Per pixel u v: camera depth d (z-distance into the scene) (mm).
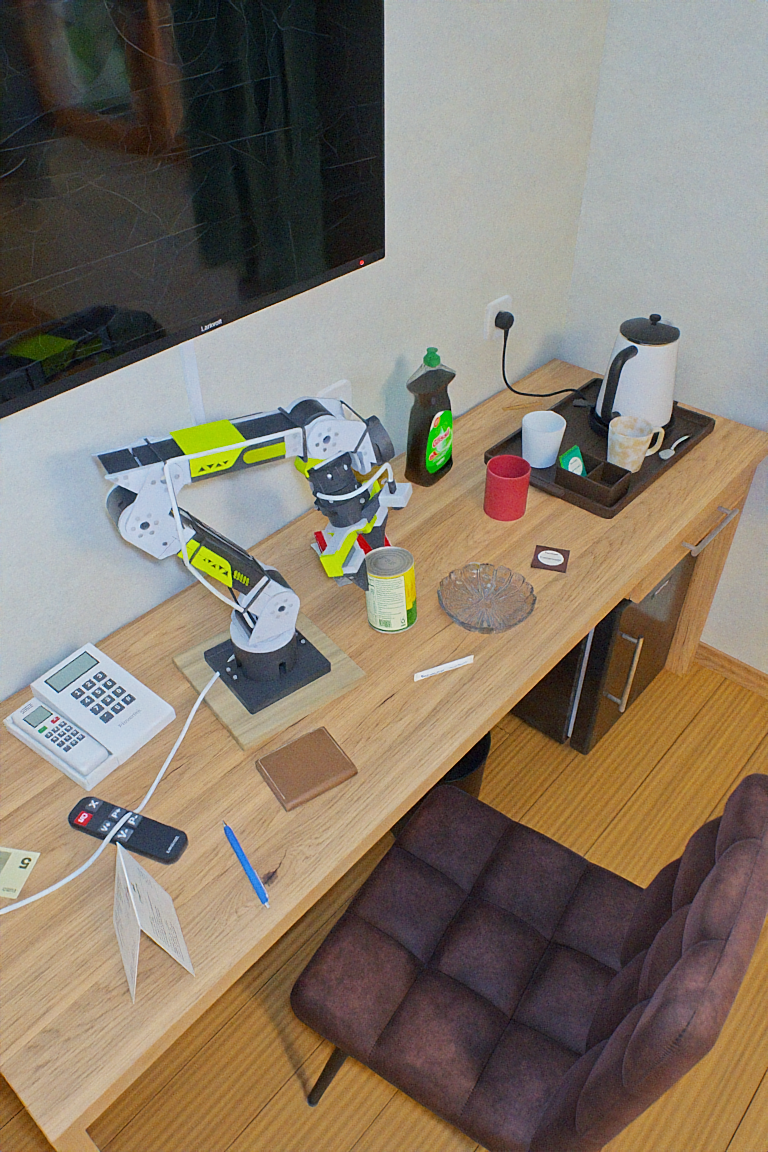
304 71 1118
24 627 1264
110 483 1268
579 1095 994
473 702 1257
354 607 1418
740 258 1745
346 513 1140
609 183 1855
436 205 1549
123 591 1382
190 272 1121
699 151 1698
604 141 1818
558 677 1966
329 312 1461
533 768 2074
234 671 1266
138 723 1202
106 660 1267
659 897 1199
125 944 940
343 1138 1483
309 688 1259
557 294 2016
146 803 1130
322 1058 1581
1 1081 1558
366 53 1182
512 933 1282
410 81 1370
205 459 990
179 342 1157
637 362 1691
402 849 1395
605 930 1279
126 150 982
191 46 986
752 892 884
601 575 1473
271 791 1142
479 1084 1132
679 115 1691
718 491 1660
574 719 2020
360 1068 1568
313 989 1218
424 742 1202
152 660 1330
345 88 1181
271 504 1566
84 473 1225
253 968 1710
